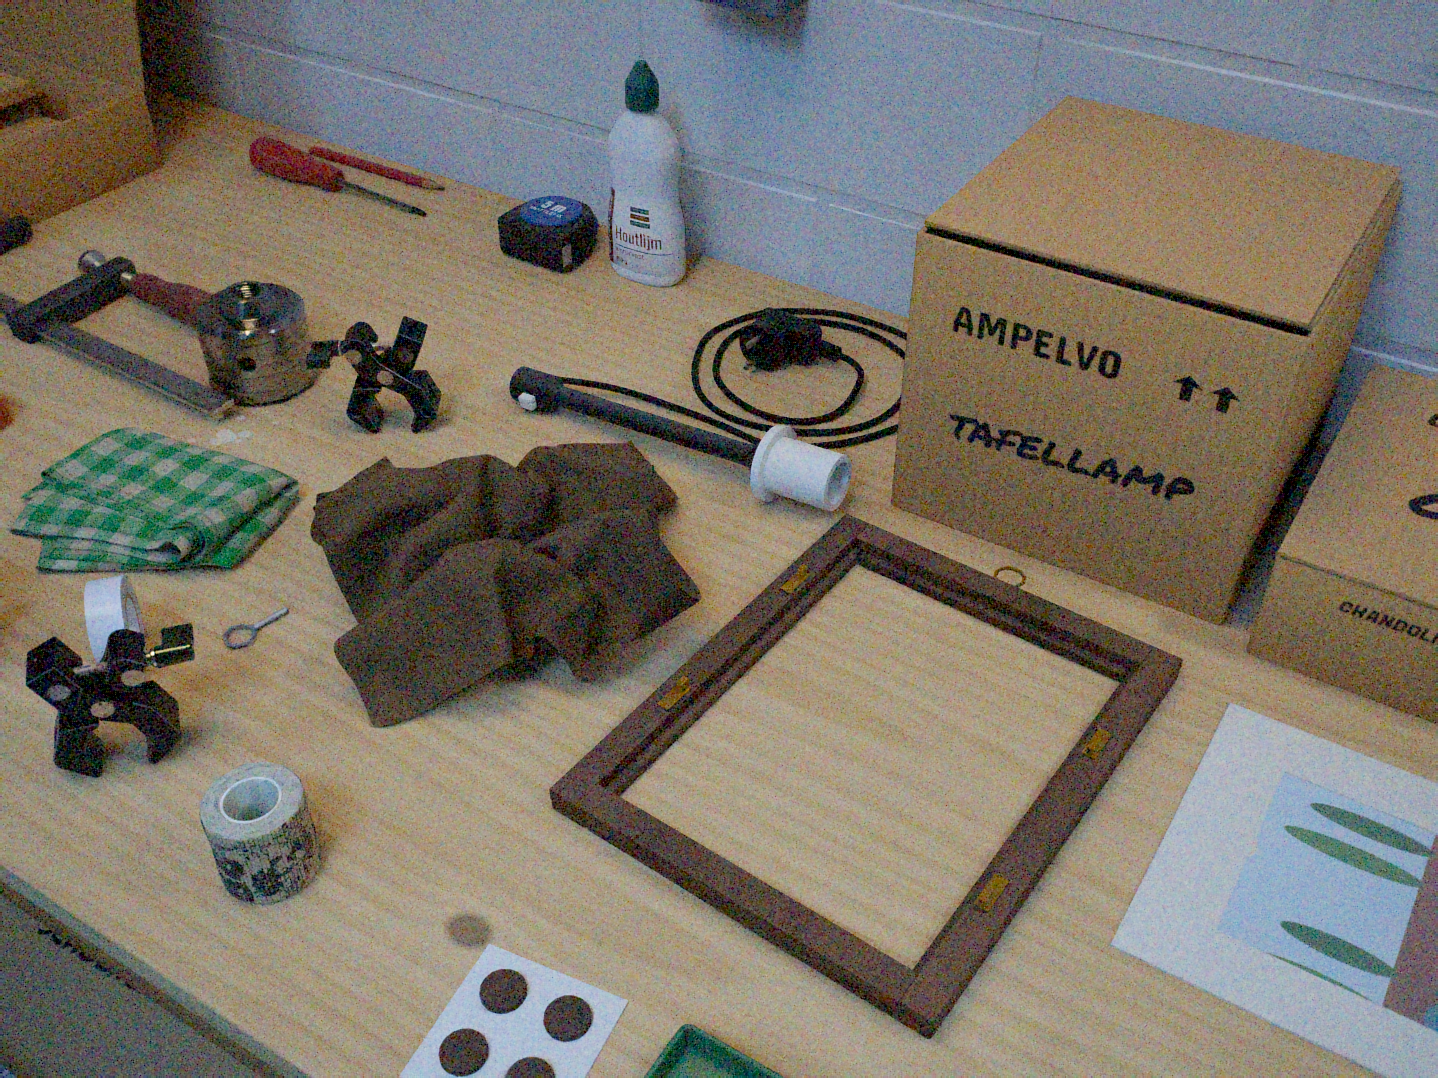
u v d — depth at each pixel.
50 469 0.940
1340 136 0.887
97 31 1.301
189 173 1.337
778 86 1.090
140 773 0.757
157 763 0.763
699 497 0.947
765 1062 0.627
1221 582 0.831
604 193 1.247
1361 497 0.820
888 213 1.101
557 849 0.718
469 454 0.985
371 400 0.985
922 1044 0.634
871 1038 0.636
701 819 0.734
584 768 0.740
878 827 0.730
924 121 1.039
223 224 1.255
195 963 0.666
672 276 1.161
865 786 0.751
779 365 1.076
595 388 1.050
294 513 0.933
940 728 0.784
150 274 1.133
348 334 0.966
